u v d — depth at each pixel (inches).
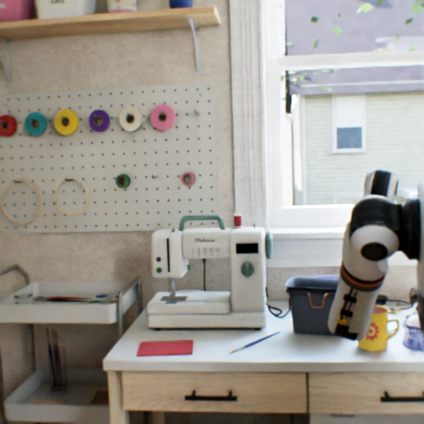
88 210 82.30
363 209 39.90
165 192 80.79
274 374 57.69
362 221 39.20
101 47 80.69
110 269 83.69
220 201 80.91
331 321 49.76
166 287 83.00
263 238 67.33
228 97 79.39
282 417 82.95
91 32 79.29
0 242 85.23
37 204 83.09
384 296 76.50
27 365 86.68
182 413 84.61
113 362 58.99
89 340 85.13
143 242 82.74
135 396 59.59
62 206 82.69
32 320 70.69
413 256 38.70
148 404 59.51
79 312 69.88
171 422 84.94
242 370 57.53
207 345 62.62
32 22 73.46
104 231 82.35
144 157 80.64
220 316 67.22
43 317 70.48
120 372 60.18
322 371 56.64
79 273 84.29
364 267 40.80
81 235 83.69
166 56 79.79
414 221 37.82
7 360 86.98
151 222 81.43
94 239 83.52
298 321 65.10
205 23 76.65
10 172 83.08
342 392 57.09
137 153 80.70
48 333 79.59
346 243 40.95
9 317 71.00
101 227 82.33
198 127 79.38
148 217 81.41
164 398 59.25
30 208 83.27
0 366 72.87
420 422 69.30
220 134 80.00
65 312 70.09
